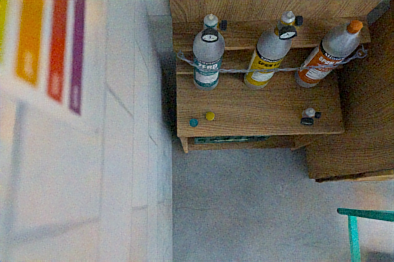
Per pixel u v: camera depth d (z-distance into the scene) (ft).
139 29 2.527
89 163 1.241
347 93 3.899
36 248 0.825
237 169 5.353
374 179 4.757
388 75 3.078
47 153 0.898
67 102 1.028
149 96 2.941
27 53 0.794
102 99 1.441
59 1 0.998
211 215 5.181
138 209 2.239
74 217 1.081
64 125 1.018
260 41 2.837
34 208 0.820
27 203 0.787
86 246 1.189
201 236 5.106
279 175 5.320
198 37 2.750
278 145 5.152
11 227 0.718
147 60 2.900
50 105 0.908
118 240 1.663
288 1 2.806
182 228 5.139
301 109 3.689
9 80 0.713
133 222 2.057
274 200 5.224
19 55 0.758
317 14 3.024
